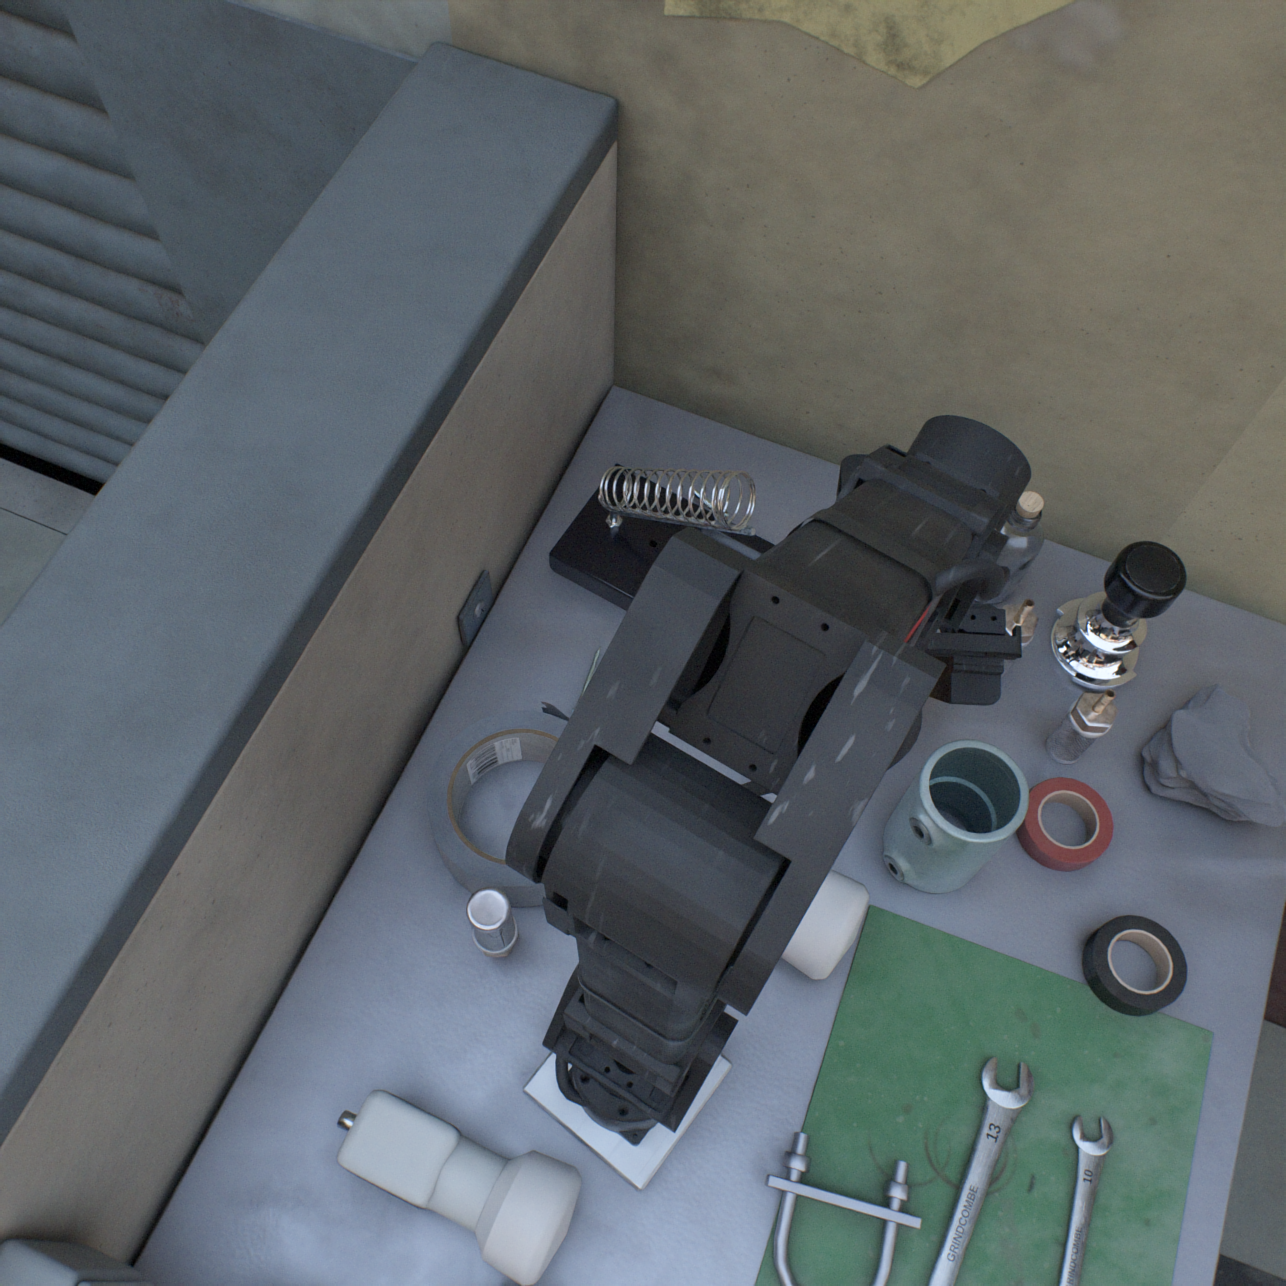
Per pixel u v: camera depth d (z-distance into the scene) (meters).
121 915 0.518
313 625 0.594
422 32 0.752
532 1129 0.703
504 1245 0.627
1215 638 0.855
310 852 0.707
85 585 0.577
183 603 0.574
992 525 0.540
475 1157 0.653
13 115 1.131
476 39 0.740
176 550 0.586
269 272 0.664
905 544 0.460
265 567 0.584
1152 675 0.841
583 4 0.690
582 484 0.897
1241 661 0.848
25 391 1.629
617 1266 0.673
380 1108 0.655
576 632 0.843
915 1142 0.704
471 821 0.782
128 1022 0.564
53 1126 0.532
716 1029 0.601
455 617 0.802
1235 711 0.809
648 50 0.698
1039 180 0.669
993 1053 0.727
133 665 0.560
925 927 0.758
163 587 0.578
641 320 0.893
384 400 0.629
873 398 0.865
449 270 0.668
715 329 0.870
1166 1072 0.725
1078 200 0.670
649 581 0.356
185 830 0.545
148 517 0.594
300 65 0.809
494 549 0.828
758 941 0.347
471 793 0.790
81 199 1.200
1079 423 0.807
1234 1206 1.420
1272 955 0.759
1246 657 0.850
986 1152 0.697
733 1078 0.718
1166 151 0.626
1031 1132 0.708
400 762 0.804
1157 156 0.630
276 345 0.642
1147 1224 0.688
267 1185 0.686
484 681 0.825
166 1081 0.631
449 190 0.694
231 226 0.987
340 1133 0.699
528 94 0.730
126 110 0.918
